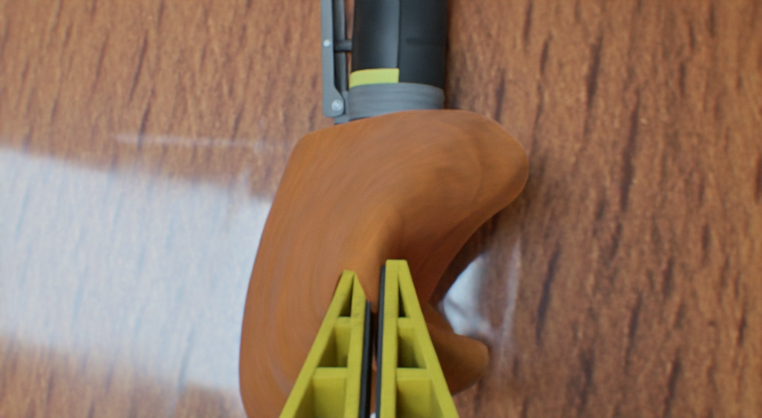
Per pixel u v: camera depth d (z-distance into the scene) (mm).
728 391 350
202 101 377
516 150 301
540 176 364
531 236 362
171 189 374
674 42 365
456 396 358
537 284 360
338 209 265
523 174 301
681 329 354
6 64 385
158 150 376
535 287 360
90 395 369
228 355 366
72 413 368
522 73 368
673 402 352
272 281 313
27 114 382
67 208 377
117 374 369
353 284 226
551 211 362
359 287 223
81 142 379
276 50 376
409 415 207
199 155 375
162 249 372
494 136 300
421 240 266
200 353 367
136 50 381
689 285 355
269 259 327
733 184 358
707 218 357
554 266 360
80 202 376
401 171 260
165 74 379
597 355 355
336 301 219
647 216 359
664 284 356
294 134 373
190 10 381
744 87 361
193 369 366
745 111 360
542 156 364
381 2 349
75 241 375
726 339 352
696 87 362
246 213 371
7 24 386
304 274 271
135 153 377
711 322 353
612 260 358
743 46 363
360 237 233
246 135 374
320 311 252
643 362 354
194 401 365
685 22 365
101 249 374
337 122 362
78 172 378
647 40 366
